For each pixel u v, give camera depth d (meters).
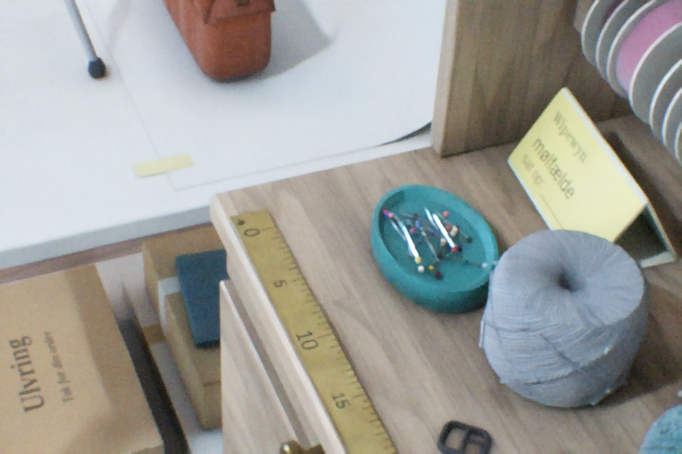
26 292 1.663
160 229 1.159
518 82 0.936
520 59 0.922
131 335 1.734
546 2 0.898
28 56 1.303
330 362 0.808
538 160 0.926
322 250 0.882
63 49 1.314
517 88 0.939
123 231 1.144
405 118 1.244
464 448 0.768
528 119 0.963
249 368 0.940
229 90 1.276
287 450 0.799
